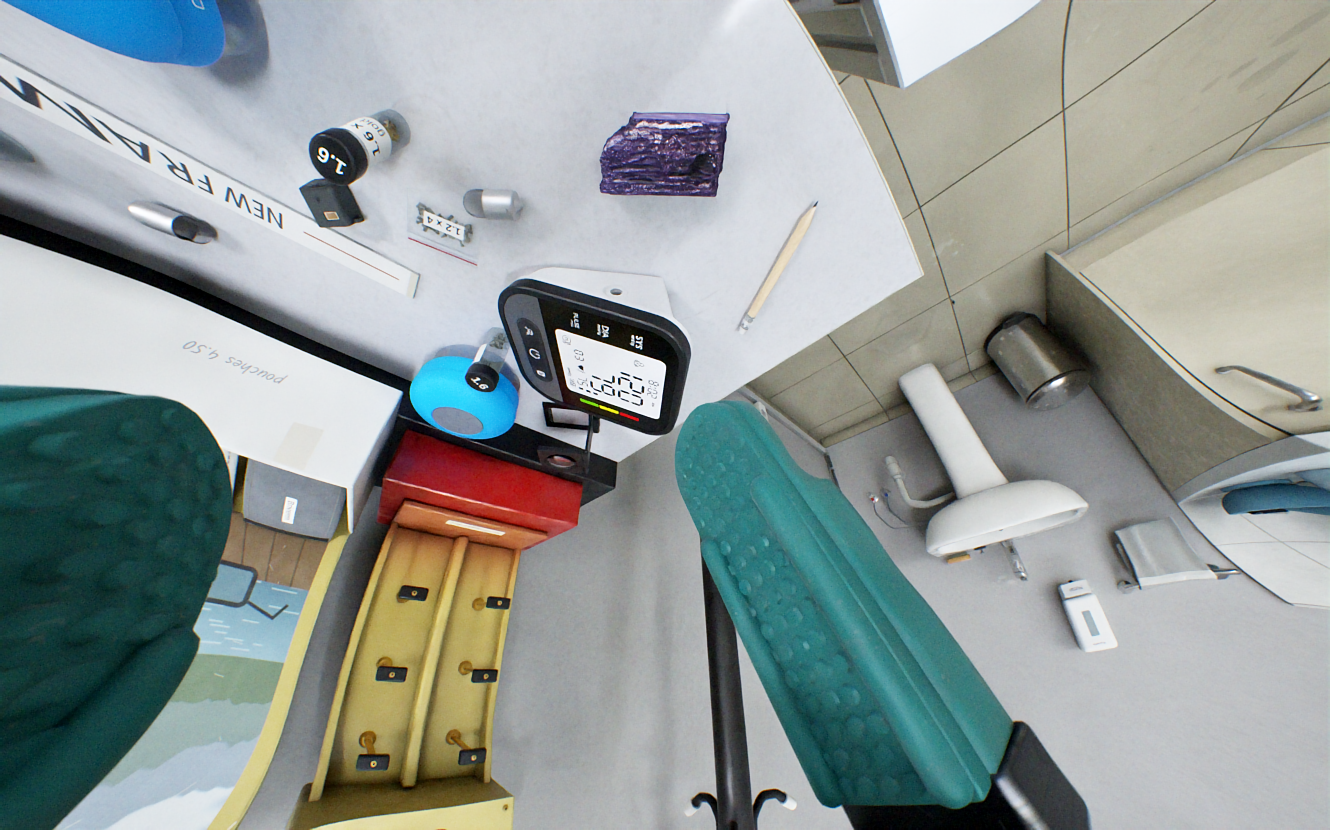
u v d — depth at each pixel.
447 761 0.268
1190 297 0.631
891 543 1.518
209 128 0.114
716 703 0.343
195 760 0.150
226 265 0.172
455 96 0.127
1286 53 0.556
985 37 0.101
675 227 0.188
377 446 0.228
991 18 0.095
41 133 0.117
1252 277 0.572
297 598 0.228
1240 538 0.691
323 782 0.184
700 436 0.071
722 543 0.065
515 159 0.153
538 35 0.112
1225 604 0.678
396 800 0.200
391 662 0.275
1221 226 0.626
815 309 0.239
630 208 0.178
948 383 1.576
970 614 1.182
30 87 0.106
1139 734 0.697
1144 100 0.588
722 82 0.131
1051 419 1.201
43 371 0.110
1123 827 0.667
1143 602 0.793
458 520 0.317
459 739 0.273
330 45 0.100
